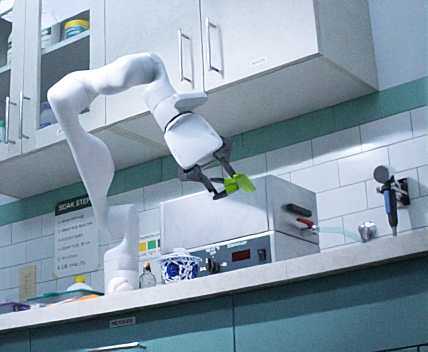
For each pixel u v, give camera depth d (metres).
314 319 1.794
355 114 2.549
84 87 2.369
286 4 2.408
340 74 2.419
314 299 1.806
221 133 2.798
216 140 1.979
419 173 2.370
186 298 1.974
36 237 3.268
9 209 3.403
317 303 1.799
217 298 1.962
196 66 2.558
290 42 2.367
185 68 2.583
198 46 2.573
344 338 1.738
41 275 3.200
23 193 3.315
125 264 2.526
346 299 1.759
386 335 1.682
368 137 2.502
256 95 2.540
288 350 1.812
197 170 1.970
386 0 2.584
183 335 1.994
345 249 1.751
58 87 2.357
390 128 2.463
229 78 2.469
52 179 3.175
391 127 2.462
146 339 2.058
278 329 1.841
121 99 2.716
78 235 3.131
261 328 1.869
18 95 3.035
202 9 2.600
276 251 2.067
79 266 3.089
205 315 1.970
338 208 2.505
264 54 2.413
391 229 2.381
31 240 3.281
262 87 2.491
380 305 1.708
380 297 1.712
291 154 2.656
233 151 2.798
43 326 2.280
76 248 3.121
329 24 2.388
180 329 2.003
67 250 3.146
